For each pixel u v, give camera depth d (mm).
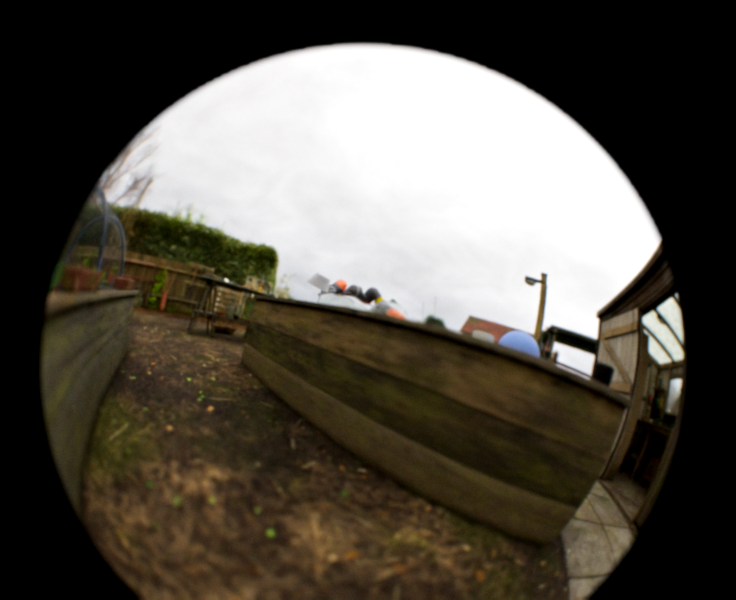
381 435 799
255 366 1461
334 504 530
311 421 1041
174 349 1265
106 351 367
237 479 477
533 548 329
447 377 669
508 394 542
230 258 5173
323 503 523
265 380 1350
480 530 482
